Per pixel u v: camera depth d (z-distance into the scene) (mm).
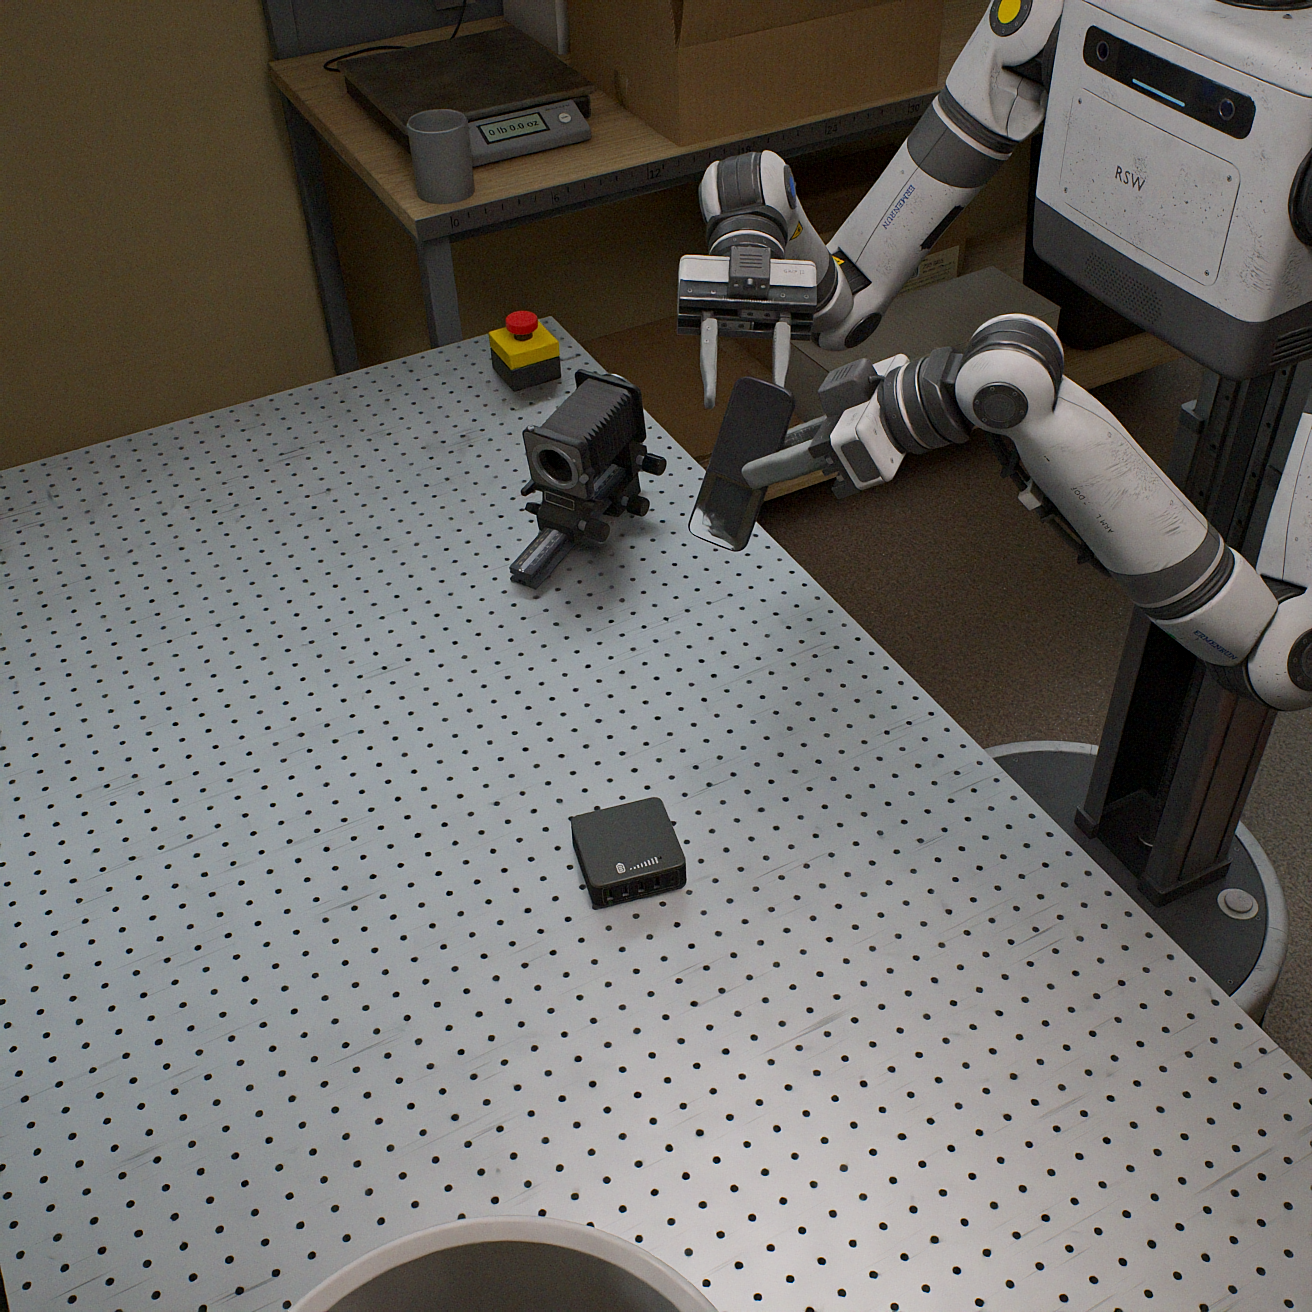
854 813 1307
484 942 1212
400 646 1499
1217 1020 1138
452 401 1838
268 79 2534
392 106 2132
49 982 1193
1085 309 2957
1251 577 1047
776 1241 1015
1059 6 1301
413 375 1887
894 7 2168
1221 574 1038
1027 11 1309
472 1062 1127
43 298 2570
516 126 2118
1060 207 1322
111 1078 1124
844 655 1465
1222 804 1797
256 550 1618
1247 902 1870
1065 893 1235
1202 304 1203
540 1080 1114
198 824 1317
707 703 1418
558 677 1451
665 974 1183
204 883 1266
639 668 1458
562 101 2174
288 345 2846
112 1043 1148
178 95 2479
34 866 1285
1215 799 1780
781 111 2180
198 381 2801
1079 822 1976
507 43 2314
